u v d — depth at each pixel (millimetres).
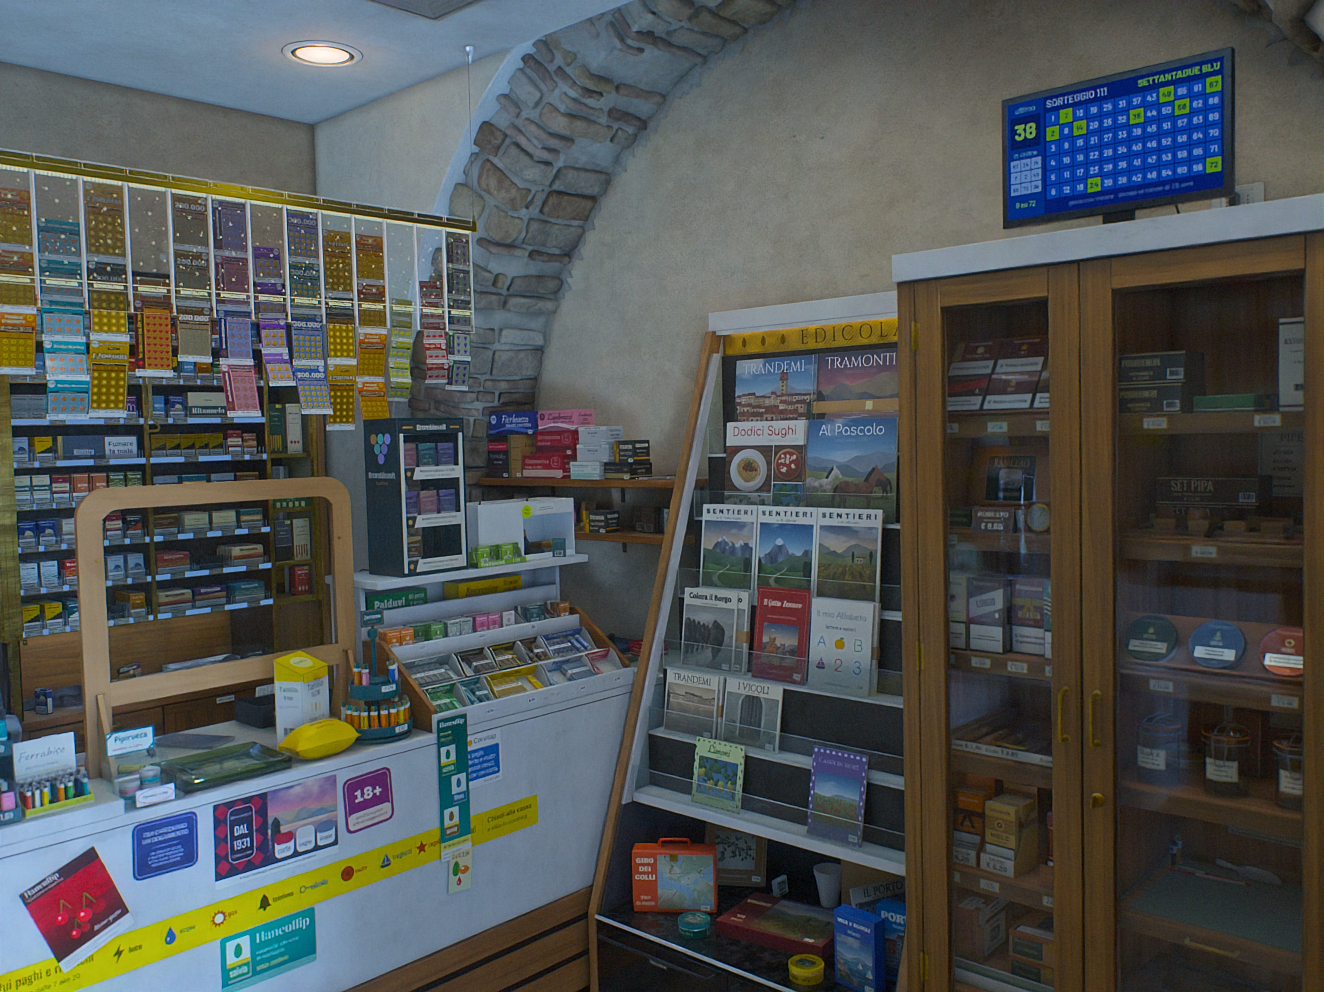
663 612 3536
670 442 4100
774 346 3603
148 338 2988
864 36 3465
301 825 2723
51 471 4127
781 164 3701
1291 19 2333
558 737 3332
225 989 2588
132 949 2433
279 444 4565
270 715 3133
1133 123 2472
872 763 3032
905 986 2677
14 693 3810
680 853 3345
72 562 3987
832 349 3427
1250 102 2748
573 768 3379
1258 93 2735
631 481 3853
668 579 3552
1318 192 2660
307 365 3328
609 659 3612
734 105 3819
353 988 2832
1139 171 2469
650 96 3951
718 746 3288
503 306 4315
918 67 3347
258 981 2647
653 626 3521
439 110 4040
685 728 3425
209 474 4360
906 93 3378
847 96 3517
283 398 4780
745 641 3363
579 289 4380
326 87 4130
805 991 2864
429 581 3288
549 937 3300
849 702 3072
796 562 3322
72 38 3572
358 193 4416
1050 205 2608
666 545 3577
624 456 3916
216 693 4322
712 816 3232
